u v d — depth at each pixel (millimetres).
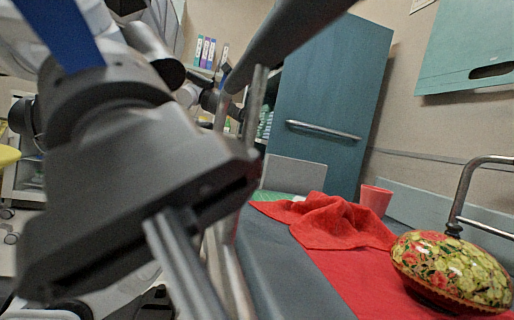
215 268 484
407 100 1089
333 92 1135
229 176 129
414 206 939
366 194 819
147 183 111
